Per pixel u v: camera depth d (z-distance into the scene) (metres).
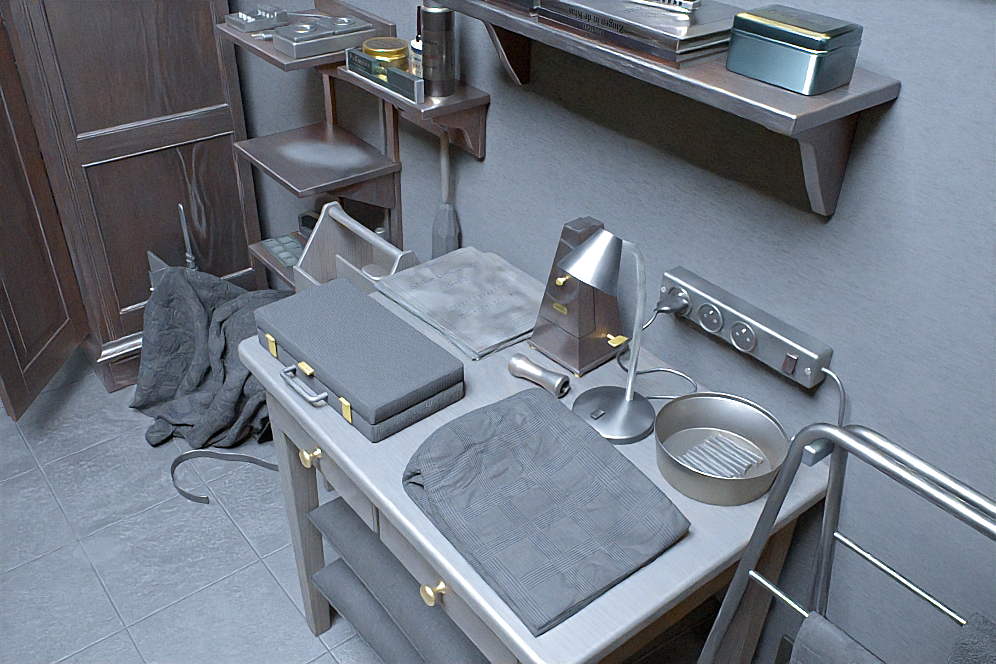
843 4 1.032
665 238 1.387
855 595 1.327
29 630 1.848
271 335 1.410
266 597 1.932
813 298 1.205
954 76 0.961
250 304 2.358
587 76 1.402
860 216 1.108
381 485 1.203
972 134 0.967
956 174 0.996
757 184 1.215
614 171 1.427
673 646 1.539
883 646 1.318
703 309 1.312
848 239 1.132
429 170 1.864
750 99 0.941
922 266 1.065
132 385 2.531
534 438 1.230
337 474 1.346
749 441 1.292
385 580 1.452
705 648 0.987
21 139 2.106
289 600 1.927
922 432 1.142
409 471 1.192
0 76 2.012
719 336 1.313
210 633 1.853
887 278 1.107
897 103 1.021
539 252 1.658
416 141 1.866
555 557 1.086
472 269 1.647
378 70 1.638
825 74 0.945
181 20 2.183
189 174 2.378
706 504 1.188
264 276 2.669
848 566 1.319
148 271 2.238
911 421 1.150
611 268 1.108
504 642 1.027
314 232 1.837
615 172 1.426
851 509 1.277
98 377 2.534
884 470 0.810
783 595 0.910
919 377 1.119
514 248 1.717
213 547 2.045
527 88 1.526
